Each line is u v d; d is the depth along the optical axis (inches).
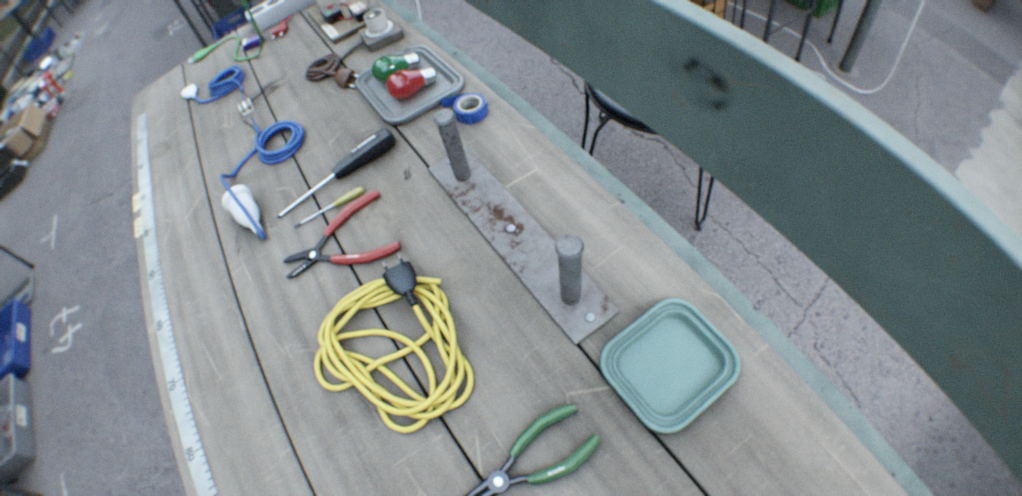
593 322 18.14
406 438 16.73
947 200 7.10
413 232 21.75
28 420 49.54
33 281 65.86
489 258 20.49
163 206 25.51
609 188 23.20
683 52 11.53
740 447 15.03
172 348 19.90
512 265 19.94
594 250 20.07
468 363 17.83
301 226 22.88
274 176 25.20
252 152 26.44
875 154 8.19
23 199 82.76
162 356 19.72
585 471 15.41
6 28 190.79
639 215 22.14
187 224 24.28
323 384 17.99
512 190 22.34
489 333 18.64
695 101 12.31
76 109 100.69
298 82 30.05
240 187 22.97
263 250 22.39
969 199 6.94
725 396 16.09
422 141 24.94
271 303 20.63
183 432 17.53
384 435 16.87
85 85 108.28
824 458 14.25
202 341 19.96
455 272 20.29
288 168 25.37
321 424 17.32
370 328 19.36
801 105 9.27
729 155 12.39
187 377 19.01
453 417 16.99
